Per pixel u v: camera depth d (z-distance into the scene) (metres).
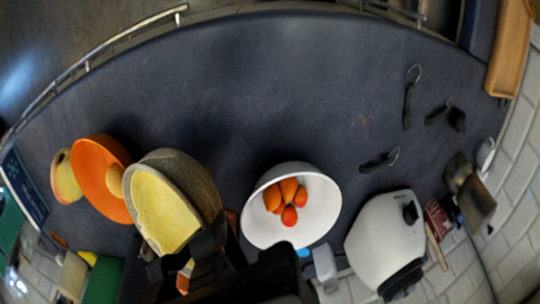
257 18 0.168
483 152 0.297
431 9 0.292
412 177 0.342
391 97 0.229
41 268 0.417
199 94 0.203
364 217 0.335
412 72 0.207
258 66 0.195
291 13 0.170
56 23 0.555
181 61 0.179
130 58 0.164
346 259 0.517
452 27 0.307
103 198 0.224
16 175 0.152
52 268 0.453
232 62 0.189
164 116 0.211
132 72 0.173
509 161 0.280
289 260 0.063
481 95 0.231
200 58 0.181
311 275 0.544
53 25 0.547
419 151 0.299
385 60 0.198
